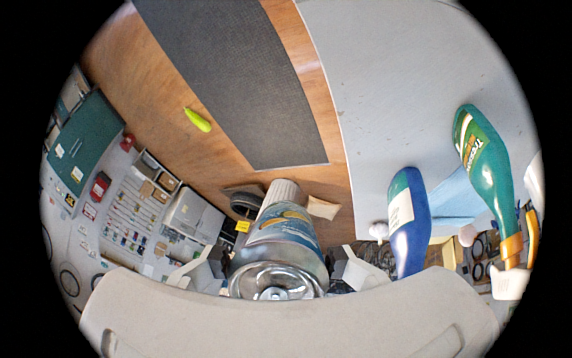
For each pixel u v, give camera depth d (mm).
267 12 481
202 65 808
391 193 246
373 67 117
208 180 2372
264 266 79
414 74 103
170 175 2397
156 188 2167
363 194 316
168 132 1518
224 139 1506
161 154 1988
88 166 820
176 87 973
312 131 1230
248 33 610
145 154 1909
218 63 803
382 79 125
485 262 1380
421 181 194
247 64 812
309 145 1368
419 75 101
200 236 2823
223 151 1677
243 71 862
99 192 1165
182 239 2725
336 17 81
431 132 152
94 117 754
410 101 133
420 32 58
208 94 1047
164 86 948
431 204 276
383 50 96
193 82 939
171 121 1352
